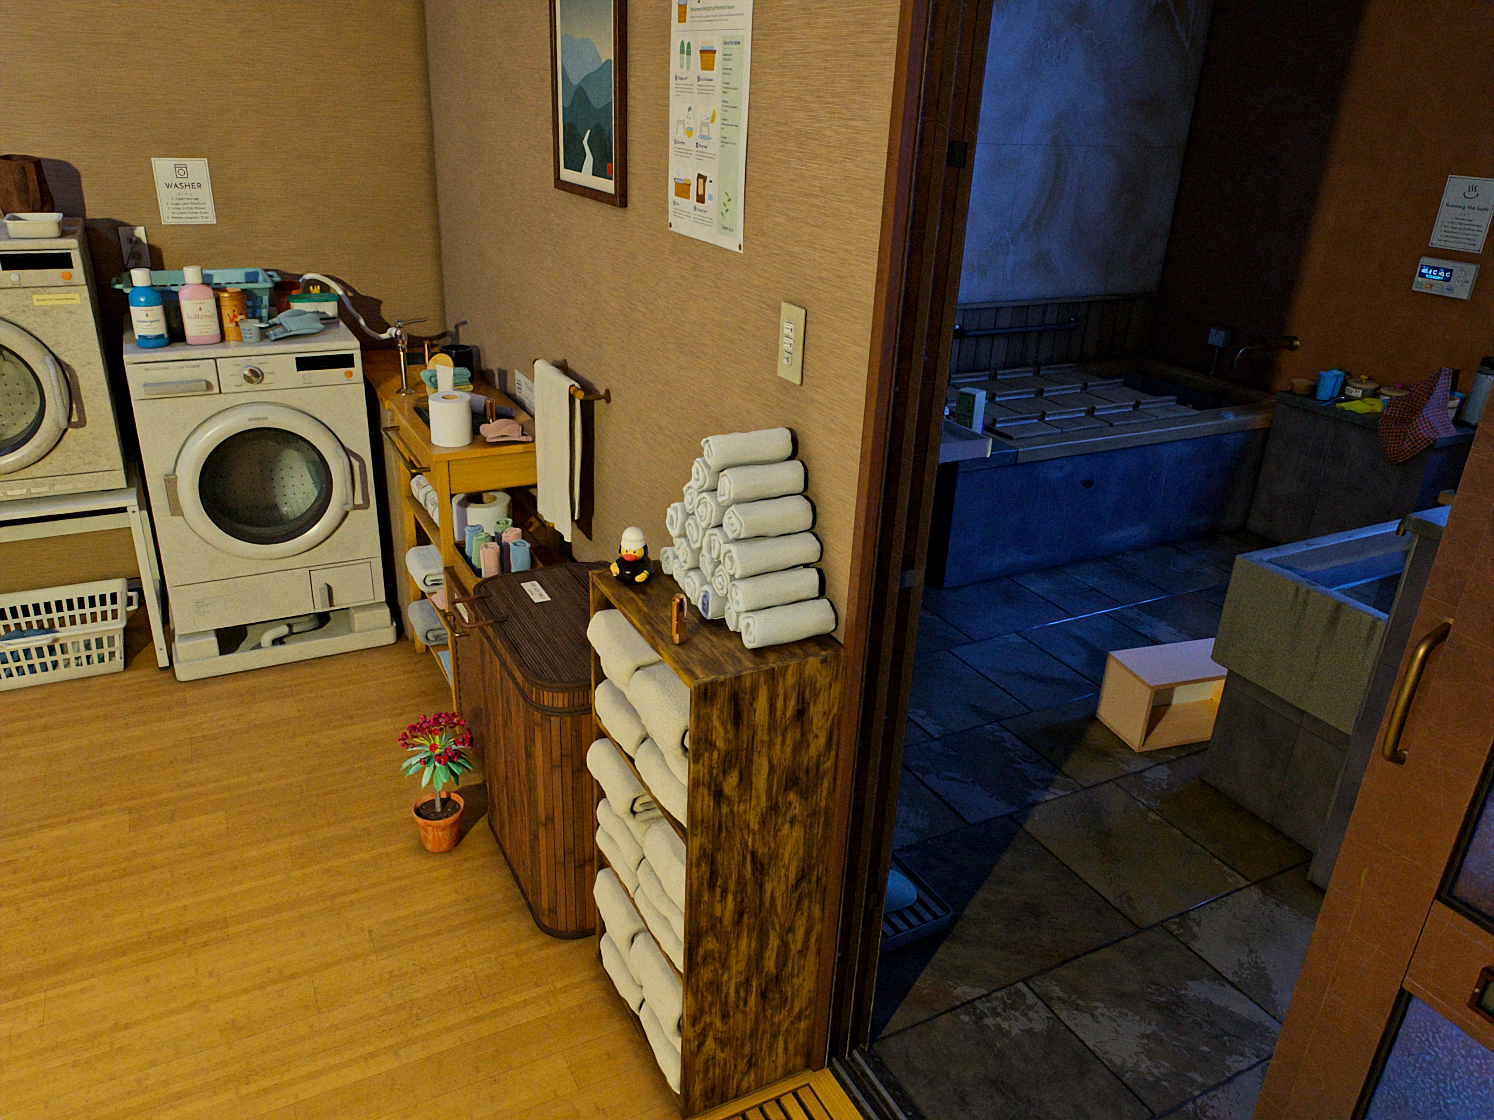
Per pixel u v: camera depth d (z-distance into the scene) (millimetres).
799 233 1642
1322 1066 1063
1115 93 4782
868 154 1456
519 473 2814
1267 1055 2112
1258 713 2769
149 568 3139
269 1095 1937
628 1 2056
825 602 1709
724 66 1763
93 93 3106
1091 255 5070
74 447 2982
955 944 2354
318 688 3209
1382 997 993
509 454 2781
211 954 2237
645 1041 2059
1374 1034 1006
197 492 3026
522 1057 2034
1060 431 4128
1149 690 3000
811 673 1664
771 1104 1964
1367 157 4345
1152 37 4761
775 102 1645
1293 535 4530
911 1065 2056
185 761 2848
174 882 2428
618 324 2356
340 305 3628
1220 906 2500
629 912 2045
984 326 4920
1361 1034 1019
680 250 2021
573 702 2085
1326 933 1089
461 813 2546
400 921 2346
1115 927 2422
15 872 2437
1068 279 5060
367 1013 2114
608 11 2115
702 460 1709
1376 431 4146
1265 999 2244
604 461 2570
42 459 2957
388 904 2392
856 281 1527
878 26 1395
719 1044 1894
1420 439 3973
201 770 2815
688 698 1665
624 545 1848
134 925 2303
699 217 1927
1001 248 4813
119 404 3407
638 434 2350
